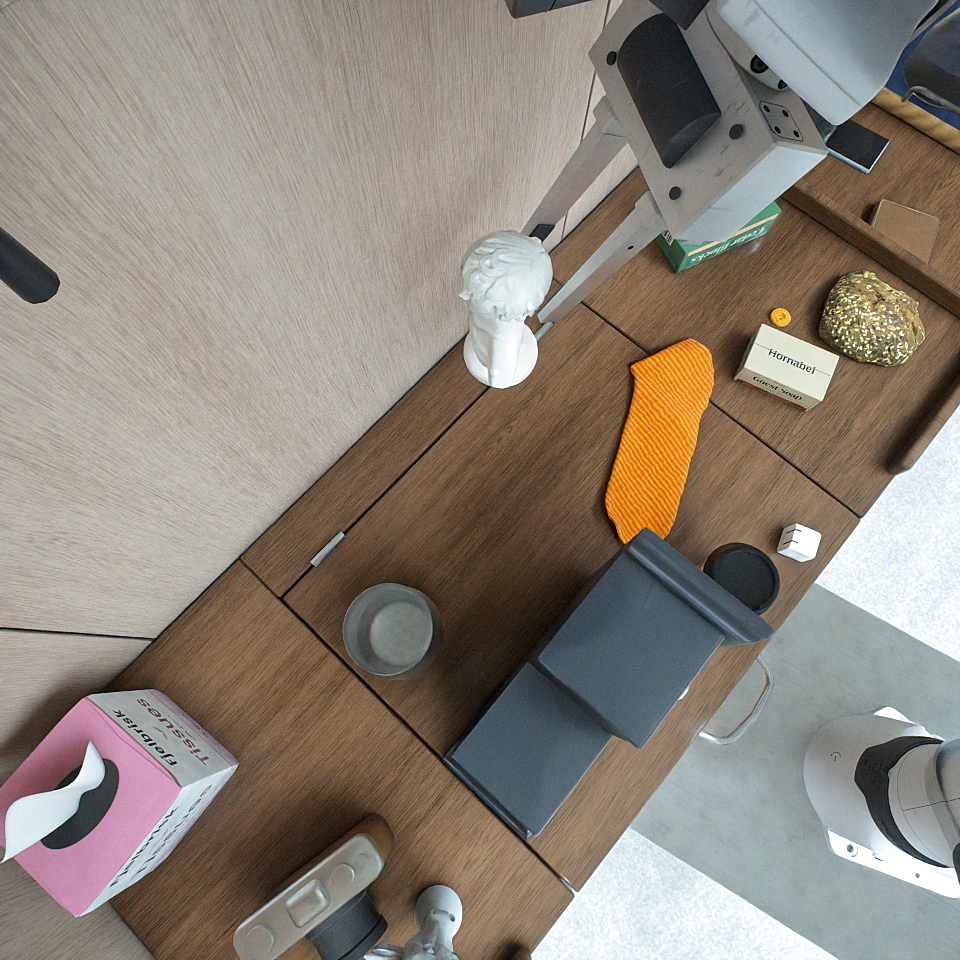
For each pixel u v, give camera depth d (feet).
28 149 0.803
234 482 1.803
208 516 1.820
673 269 2.472
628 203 2.562
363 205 1.404
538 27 1.458
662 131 0.968
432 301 2.000
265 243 1.247
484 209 1.853
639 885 4.096
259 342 1.449
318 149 1.186
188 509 1.707
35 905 1.698
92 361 1.113
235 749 1.999
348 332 1.727
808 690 2.621
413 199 1.538
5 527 1.223
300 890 1.652
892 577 4.643
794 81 0.733
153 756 1.625
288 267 1.349
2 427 1.060
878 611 4.576
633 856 4.142
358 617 1.974
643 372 2.318
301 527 2.195
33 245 0.892
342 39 1.060
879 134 3.225
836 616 2.704
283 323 1.471
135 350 1.173
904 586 4.625
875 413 2.313
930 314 2.425
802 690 2.621
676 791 2.516
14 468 1.140
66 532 1.376
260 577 2.148
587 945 4.004
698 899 4.075
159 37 0.834
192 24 0.855
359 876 1.665
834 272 2.475
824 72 0.714
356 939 1.683
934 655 2.660
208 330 1.290
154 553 1.726
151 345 1.196
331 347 1.712
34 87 0.762
